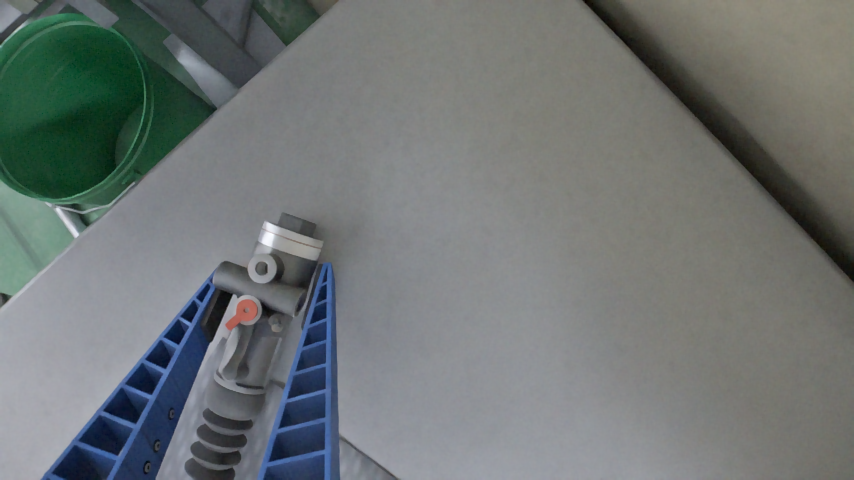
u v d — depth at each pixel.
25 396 0.226
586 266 0.206
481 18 0.217
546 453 0.203
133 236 0.226
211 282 0.198
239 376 0.191
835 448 0.192
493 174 0.212
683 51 0.207
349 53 0.222
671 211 0.204
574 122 0.210
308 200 0.219
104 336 0.224
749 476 0.195
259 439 0.214
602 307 0.204
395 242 0.214
